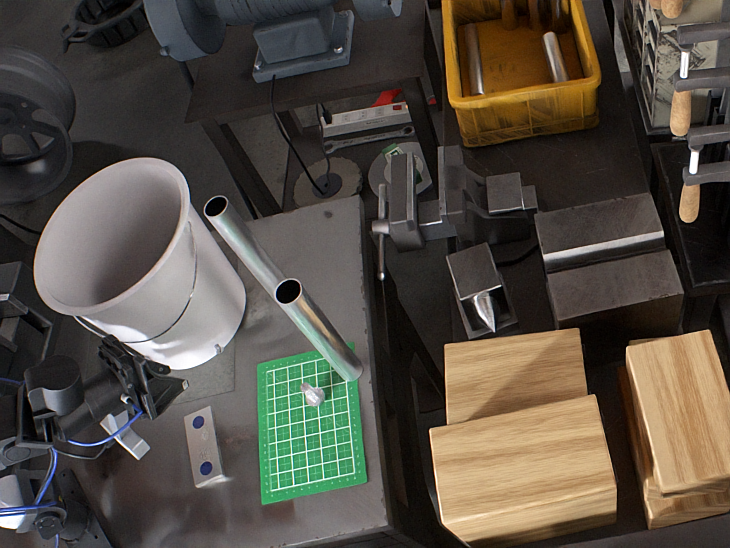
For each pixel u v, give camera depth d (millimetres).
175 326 916
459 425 869
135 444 821
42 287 789
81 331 1044
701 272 1239
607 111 1445
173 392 873
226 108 1315
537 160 1376
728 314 2008
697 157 948
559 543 1045
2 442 647
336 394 1021
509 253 1251
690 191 1005
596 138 1409
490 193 1196
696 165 962
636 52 1483
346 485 960
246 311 1079
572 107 1349
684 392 916
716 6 1194
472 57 1450
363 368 1046
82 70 2486
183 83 2440
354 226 1164
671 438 887
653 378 923
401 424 1231
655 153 1371
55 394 669
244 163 1487
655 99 1326
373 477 970
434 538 1313
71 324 1049
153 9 1085
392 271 2079
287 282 827
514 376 976
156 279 829
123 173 897
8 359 891
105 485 929
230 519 925
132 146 2285
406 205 1108
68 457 942
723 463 876
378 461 982
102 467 941
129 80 2452
